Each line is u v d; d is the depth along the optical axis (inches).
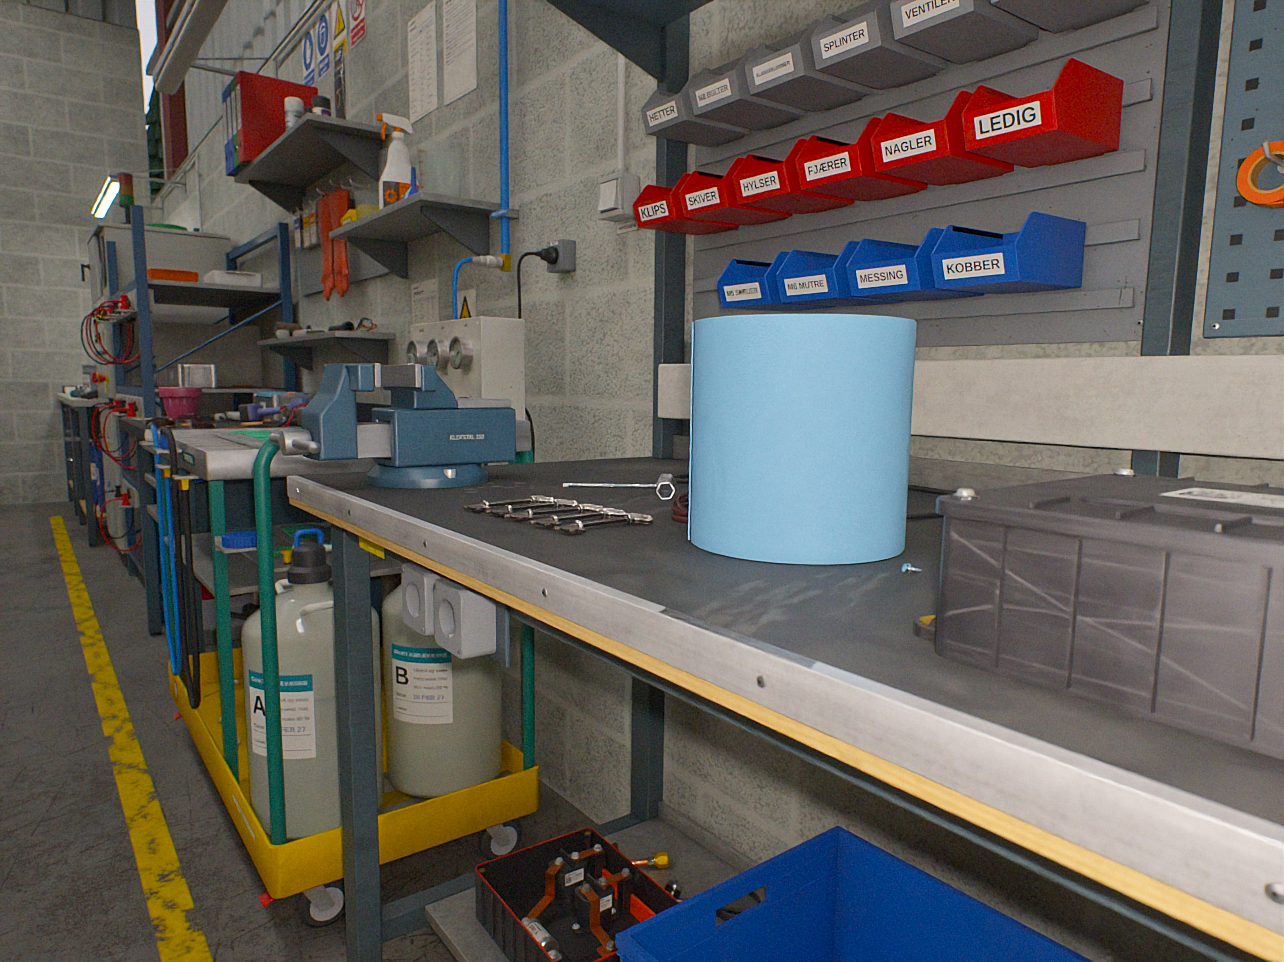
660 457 62.59
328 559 79.39
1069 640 15.40
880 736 15.47
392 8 103.55
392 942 61.12
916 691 15.71
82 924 62.70
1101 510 15.88
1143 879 11.98
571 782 81.25
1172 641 14.15
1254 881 10.80
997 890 45.22
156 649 126.03
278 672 56.10
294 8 151.09
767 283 46.81
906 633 19.38
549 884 52.66
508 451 48.06
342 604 48.69
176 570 73.94
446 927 51.45
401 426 44.06
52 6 261.29
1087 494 17.16
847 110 48.73
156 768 87.78
